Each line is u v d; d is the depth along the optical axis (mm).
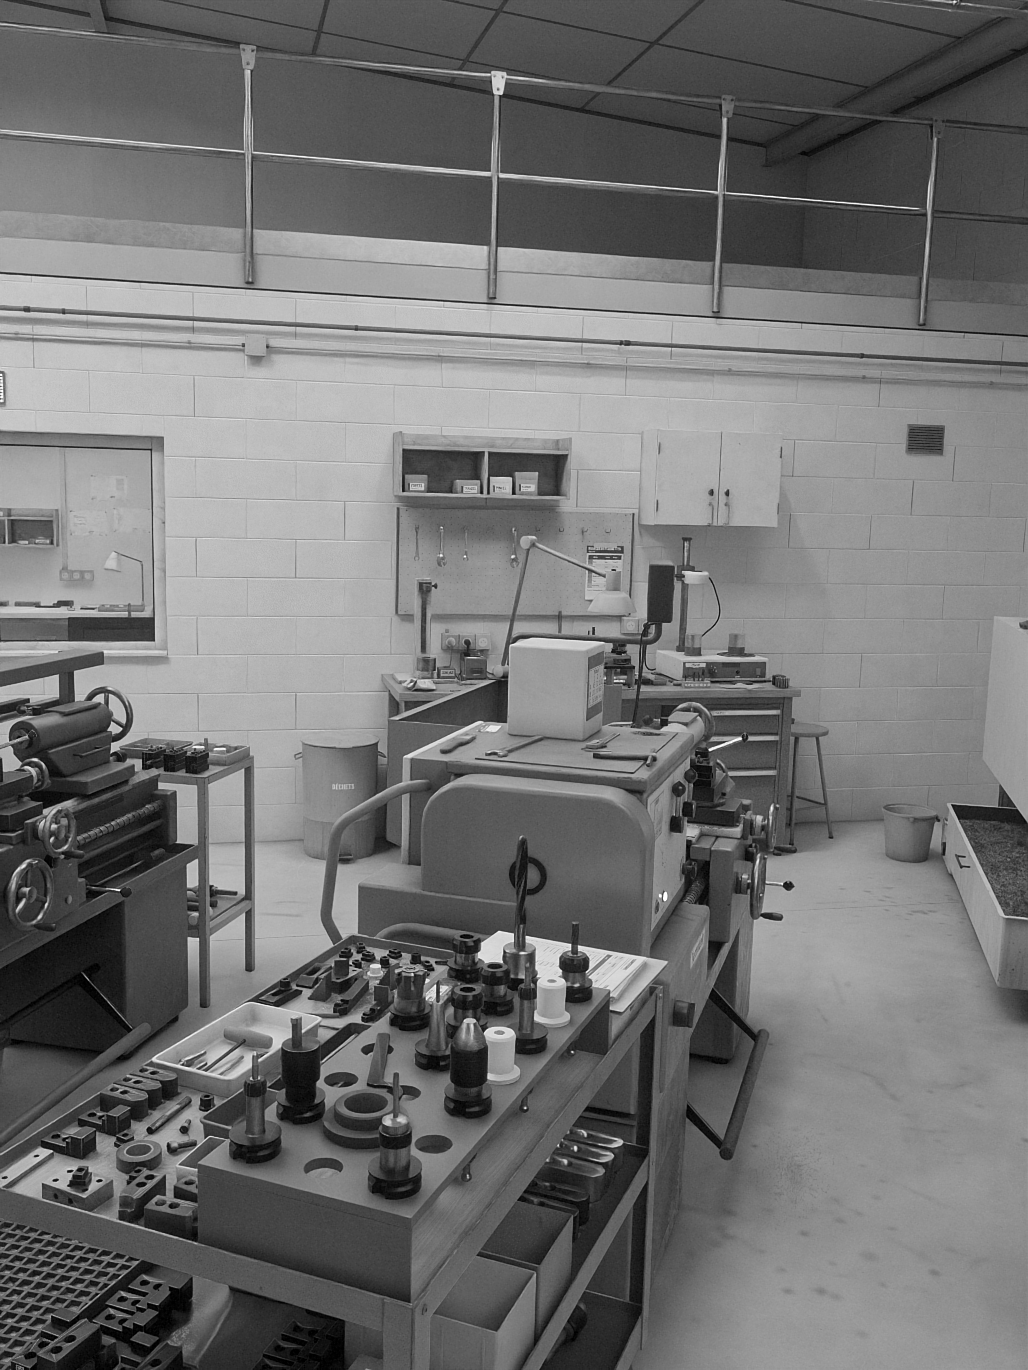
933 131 6957
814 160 11138
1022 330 7283
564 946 2359
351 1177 1492
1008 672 6018
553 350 6695
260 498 6473
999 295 7219
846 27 8266
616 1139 2380
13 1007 4168
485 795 2590
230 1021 2147
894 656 7418
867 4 7857
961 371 7237
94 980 4078
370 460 6568
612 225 10962
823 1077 4135
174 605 6459
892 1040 4436
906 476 7261
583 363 6712
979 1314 2942
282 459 6468
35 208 9931
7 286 6062
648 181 10974
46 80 9813
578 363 6707
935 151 6961
